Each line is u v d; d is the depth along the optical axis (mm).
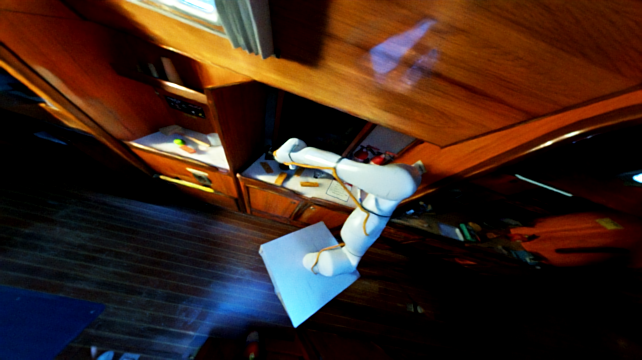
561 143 333
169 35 467
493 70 315
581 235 954
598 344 1584
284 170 929
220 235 1286
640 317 1662
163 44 513
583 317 1777
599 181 570
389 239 1166
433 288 1498
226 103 469
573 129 316
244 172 825
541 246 1072
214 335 897
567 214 1040
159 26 445
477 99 387
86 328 792
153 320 872
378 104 503
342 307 1174
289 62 440
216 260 1156
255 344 750
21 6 402
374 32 309
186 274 1051
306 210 999
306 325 1039
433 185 572
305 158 383
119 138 726
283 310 1064
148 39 510
